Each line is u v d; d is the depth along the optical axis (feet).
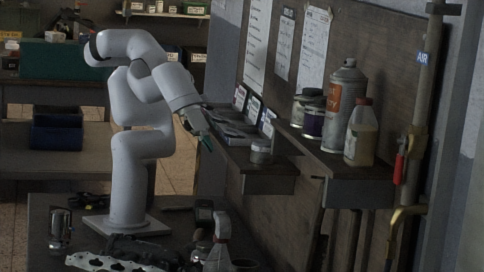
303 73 7.649
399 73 5.685
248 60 9.609
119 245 8.099
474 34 0.922
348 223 6.014
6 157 19.283
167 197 10.321
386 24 5.930
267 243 8.571
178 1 30.922
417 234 5.595
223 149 8.188
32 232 8.890
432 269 0.986
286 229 7.972
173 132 9.030
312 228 6.690
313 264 6.787
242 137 8.327
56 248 8.279
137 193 8.972
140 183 8.960
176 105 7.576
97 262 7.932
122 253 8.066
